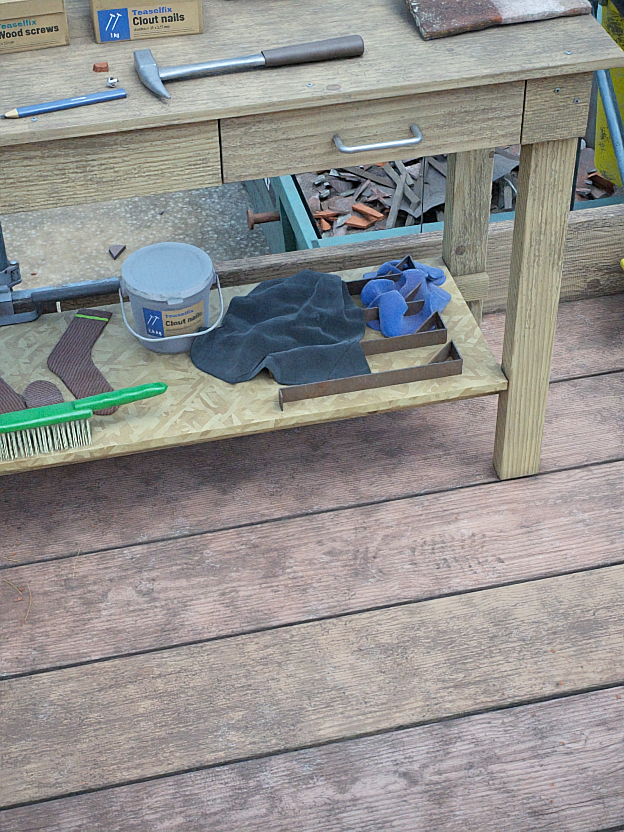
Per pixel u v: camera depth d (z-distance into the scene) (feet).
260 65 6.554
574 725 7.017
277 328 8.086
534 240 7.281
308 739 6.974
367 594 7.671
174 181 6.511
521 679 7.234
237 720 7.064
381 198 21.922
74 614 7.593
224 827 6.614
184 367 7.975
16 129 6.147
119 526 8.078
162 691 7.204
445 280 8.561
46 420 7.365
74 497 8.258
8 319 8.308
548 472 8.403
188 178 6.518
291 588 7.710
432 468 8.402
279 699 7.156
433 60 6.570
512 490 8.255
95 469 8.432
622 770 6.820
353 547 7.932
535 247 7.310
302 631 7.484
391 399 7.748
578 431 8.632
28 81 6.466
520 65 6.523
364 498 8.221
